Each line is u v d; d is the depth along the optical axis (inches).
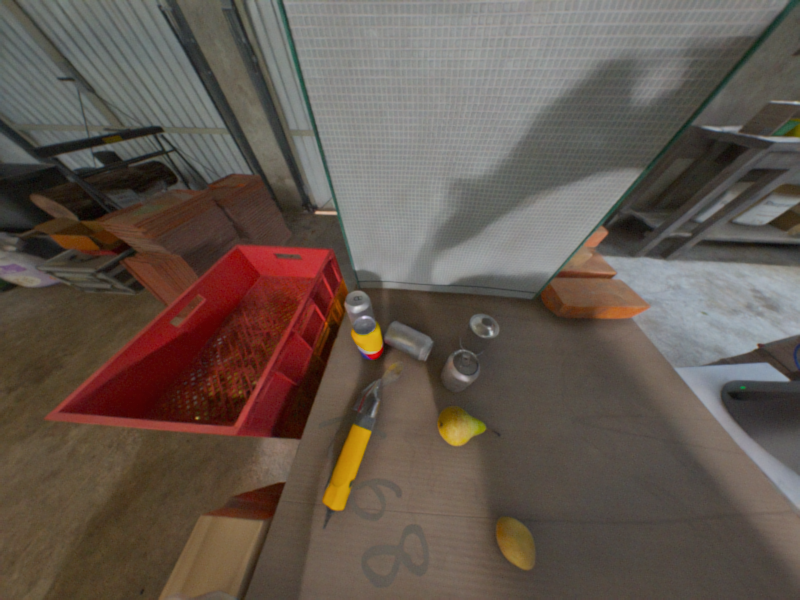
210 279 24.74
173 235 41.03
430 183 15.11
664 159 58.86
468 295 24.77
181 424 13.87
